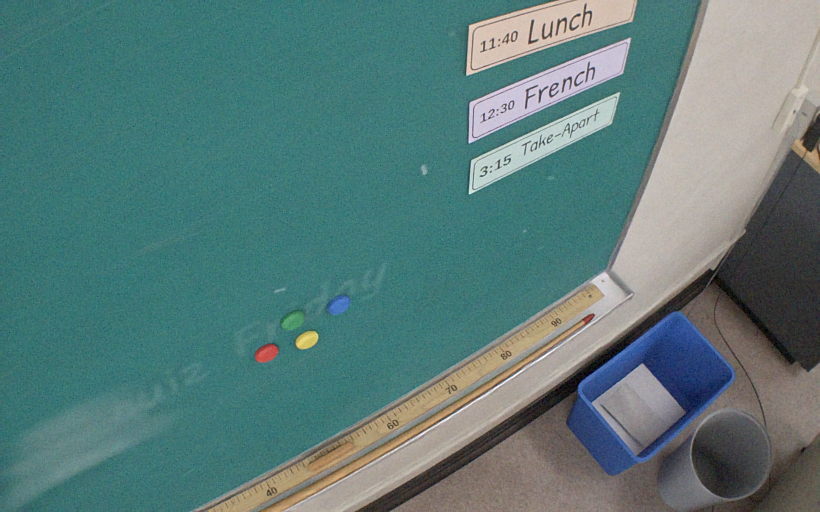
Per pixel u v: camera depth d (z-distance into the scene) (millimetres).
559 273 815
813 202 1246
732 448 1340
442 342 754
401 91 383
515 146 506
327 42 319
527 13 384
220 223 380
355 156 407
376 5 316
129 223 332
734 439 1321
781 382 1566
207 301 431
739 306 1732
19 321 327
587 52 462
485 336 830
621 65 502
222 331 470
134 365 433
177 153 317
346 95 359
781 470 1399
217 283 422
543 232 680
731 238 1502
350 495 1161
